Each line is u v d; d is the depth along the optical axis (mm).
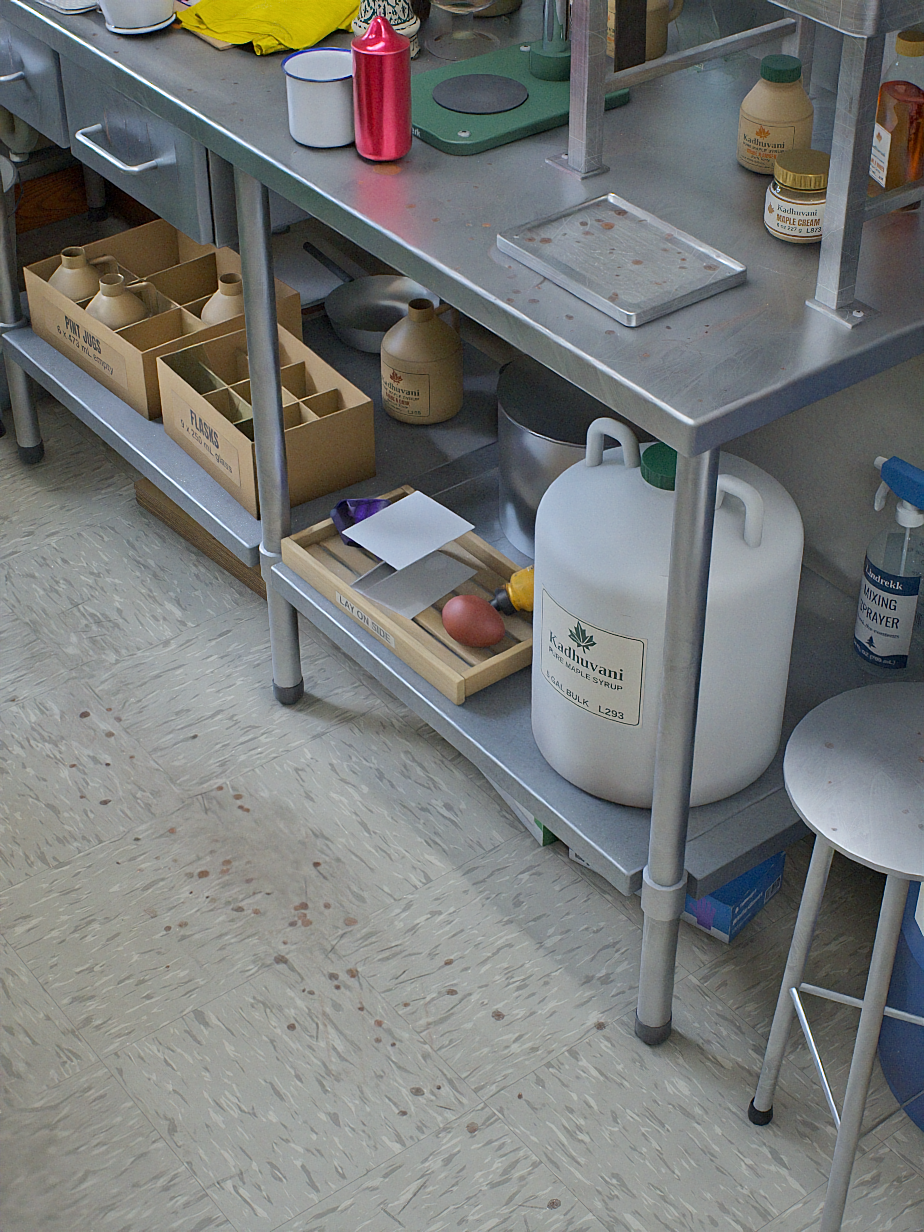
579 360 1803
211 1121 2198
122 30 2373
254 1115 2204
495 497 2696
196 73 2296
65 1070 2254
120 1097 2224
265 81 2277
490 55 2291
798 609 2502
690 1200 2113
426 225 1995
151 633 2873
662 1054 2269
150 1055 2271
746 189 2056
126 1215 2101
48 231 3848
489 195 2047
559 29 2209
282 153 2127
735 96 2238
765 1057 2127
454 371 2804
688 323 1841
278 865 2508
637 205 2028
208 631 2876
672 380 1763
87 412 2882
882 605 2331
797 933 1987
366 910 2447
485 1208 2107
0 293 3028
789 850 2523
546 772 2269
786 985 2039
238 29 2363
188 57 2333
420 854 2522
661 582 2041
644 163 2104
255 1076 2247
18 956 2389
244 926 2427
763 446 2618
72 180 3849
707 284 1866
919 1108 2179
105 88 2397
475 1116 2202
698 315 1852
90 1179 2137
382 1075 2247
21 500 3137
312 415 2686
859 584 2567
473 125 2142
